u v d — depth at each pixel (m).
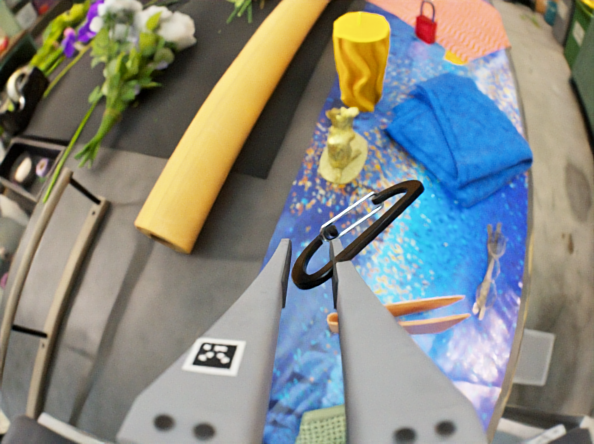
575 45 1.280
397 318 0.299
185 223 0.322
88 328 0.349
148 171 0.434
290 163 0.395
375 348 0.071
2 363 0.248
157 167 0.434
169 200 0.317
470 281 0.297
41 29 1.856
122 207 0.417
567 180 1.165
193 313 0.337
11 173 0.641
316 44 0.489
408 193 0.137
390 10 0.512
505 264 0.296
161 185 0.327
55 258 0.406
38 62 0.740
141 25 0.544
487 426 0.228
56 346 0.345
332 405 0.274
